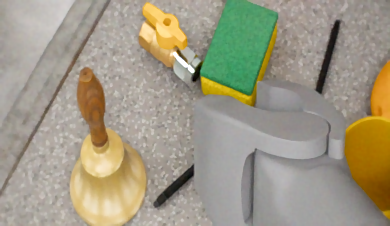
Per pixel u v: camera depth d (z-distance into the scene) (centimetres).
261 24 91.3
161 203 86.0
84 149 83.1
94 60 94.4
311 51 94.1
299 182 56.0
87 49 95.1
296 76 92.7
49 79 93.1
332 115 60.6
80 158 88.0
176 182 86.8
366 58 93.5
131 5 97.6
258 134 58.6
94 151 82.0
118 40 95.5
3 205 87.0
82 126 90.8
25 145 89.7
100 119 77.6
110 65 94.1
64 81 93.3
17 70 115.2
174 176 87.9
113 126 90.7
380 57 93.5
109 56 94.6
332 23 95.7
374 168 84.0
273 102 66.2
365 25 95.4
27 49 116.6
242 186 61.2
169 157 88.9
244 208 61.8
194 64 90.5
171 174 88.0
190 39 95.2
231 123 60.3
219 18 96.4
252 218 62.2
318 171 56.0
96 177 82.4
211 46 90.3
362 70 92.8
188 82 91.1
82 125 90.8
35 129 90.6
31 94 92.5
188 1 97.5
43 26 118.3
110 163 82.3
